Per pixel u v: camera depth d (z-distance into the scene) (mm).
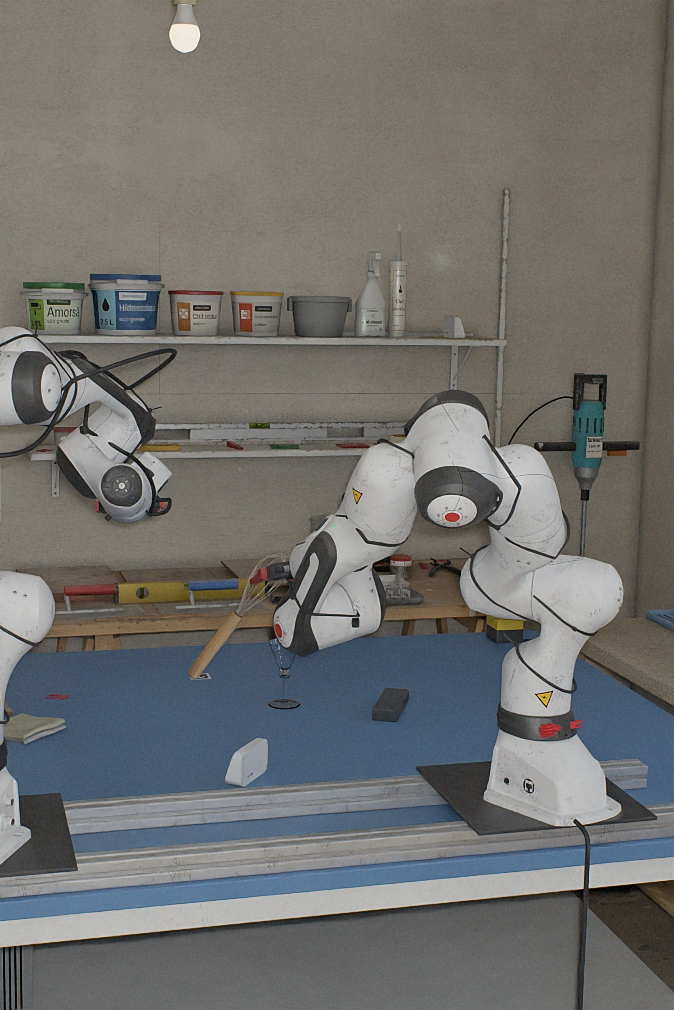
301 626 2229
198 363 4040
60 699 2889
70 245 3893
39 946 3007
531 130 4213
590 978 2921
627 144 4305
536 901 3277
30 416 2046
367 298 4012
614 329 4386
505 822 2164
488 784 2276
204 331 3855
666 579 4352
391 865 2111
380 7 4032
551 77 4206
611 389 4414
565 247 4300
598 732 2753
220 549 4141
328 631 2258
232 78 3947
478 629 3775
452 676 3117
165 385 4023
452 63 4115
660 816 2230
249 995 2823
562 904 3264
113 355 3970
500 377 4291
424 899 2141
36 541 3988
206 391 4059
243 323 3898
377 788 2322
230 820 2264
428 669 3168
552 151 4242
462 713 2854
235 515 4138
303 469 4174
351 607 2273
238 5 3921
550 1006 2805
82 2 3806
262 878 2057
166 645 4139
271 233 4043
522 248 4261
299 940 3060
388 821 2281
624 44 4254
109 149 3883
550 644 2202
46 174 3847
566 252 4303
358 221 4108
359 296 4028
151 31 3867
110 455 2431
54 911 1982
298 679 3068
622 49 4255
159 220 3949
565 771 2187
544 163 4240
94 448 2414
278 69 3978
